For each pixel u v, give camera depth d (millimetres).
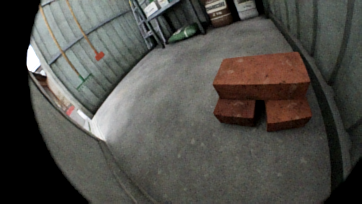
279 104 194
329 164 72
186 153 242
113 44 1070
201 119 319
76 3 546
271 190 102
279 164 138
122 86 928
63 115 186
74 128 205
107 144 347
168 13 1315
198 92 424
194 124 314
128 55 1268
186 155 237
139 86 720
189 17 1289
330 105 128
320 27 168
